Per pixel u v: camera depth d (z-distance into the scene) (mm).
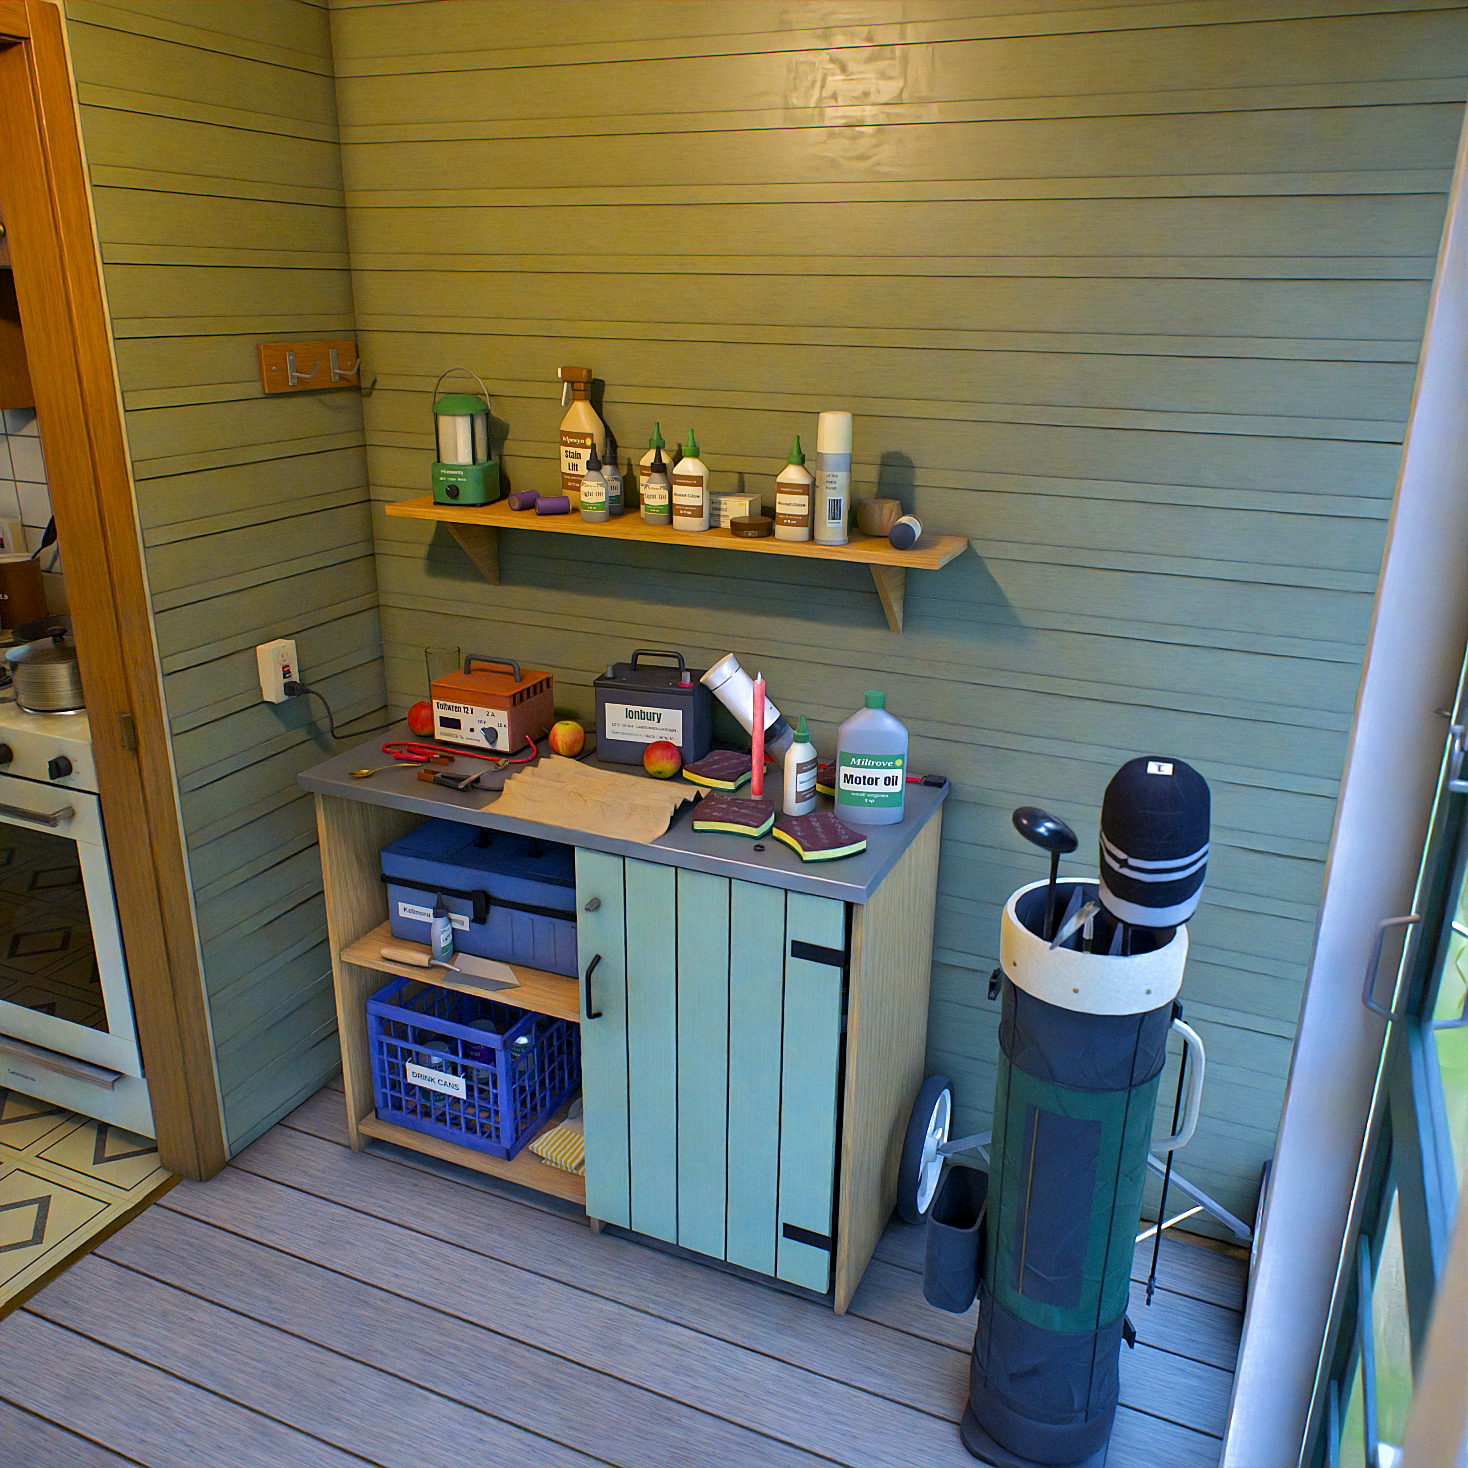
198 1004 2456
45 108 1911
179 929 2384
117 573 2144
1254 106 1857
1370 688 1392
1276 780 2129
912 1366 2137
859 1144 2167
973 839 2387
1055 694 2240
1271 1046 2274
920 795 2281
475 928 2451
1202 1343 2193
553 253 2375
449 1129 2557
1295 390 1948
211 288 2251
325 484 2583
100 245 2037
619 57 2211
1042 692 2248
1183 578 2095
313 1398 2062
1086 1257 1803
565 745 2410
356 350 2611
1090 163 1968
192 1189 2529
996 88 1990
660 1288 2294
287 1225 2436
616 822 2142
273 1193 2520
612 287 2347
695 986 2125
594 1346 2168
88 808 2351
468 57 2323
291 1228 2428
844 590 2338
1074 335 2048
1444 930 1353
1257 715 2110
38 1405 2045
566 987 2370
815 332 2216
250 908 2561
